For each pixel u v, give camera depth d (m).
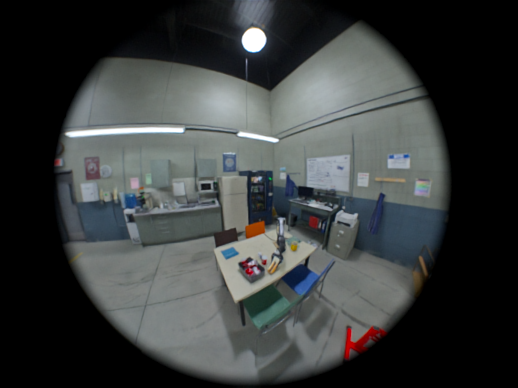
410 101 0.753
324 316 0.756
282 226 1.149
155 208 2.225
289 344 0.555
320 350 0.444
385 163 1.310
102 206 1.629
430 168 0.701
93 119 1.276
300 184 3.240
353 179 1.886
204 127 2.877
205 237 2.694
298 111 2.937
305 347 0.502
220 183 2.827
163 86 2.075
